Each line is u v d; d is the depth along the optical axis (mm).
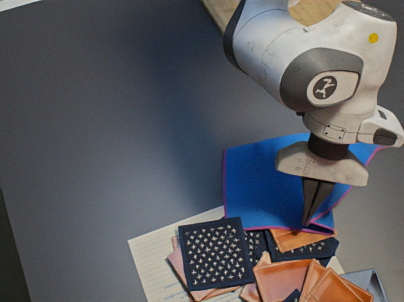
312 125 701
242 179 892
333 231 821
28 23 1095
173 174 896
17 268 1519
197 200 869
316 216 814
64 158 909
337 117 674
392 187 892
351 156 737
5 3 1132
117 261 806
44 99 982
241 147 917
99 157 912
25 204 857
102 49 1058
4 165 898
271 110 980
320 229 827
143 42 1072
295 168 742
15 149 917
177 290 782
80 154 915
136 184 884
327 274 770
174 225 842
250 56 662
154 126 953
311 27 636
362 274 792
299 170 742
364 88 655
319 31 625
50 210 852
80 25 1095
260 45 649
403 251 827
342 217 858
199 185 885
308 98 608
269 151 917
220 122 961
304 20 1103
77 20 1104
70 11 1119
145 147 926
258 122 963
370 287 783
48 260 804
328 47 609
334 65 600
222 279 777
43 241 822
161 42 1073
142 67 1033
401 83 1026
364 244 832
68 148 921
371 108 676
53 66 1029
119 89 1000
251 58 660
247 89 1007
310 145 734
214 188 883
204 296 765
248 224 839
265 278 775
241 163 905
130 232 834
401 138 686
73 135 937
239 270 785
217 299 776
